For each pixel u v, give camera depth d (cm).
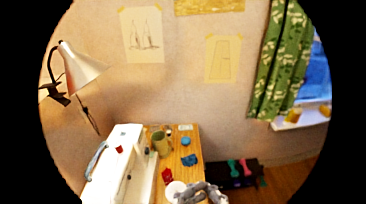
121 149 41.3
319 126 105.4
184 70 76.8
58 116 49.6
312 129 106.6
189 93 84.9
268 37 60.6
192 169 64.5
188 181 59.2
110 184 32.8
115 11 59.9
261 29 65.1
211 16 62.4
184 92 84.5
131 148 45.1
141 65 74.9
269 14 61.1
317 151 126.5
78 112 62.4
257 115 86.6
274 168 129.5
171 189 53.1
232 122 98.4
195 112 93.0
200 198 21.4
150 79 79.5
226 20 63.3
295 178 114.3
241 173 103.0
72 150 55.4
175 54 72.0
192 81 80.5
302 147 120.2
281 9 51.3
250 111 85.1
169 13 61.5
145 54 71.4
